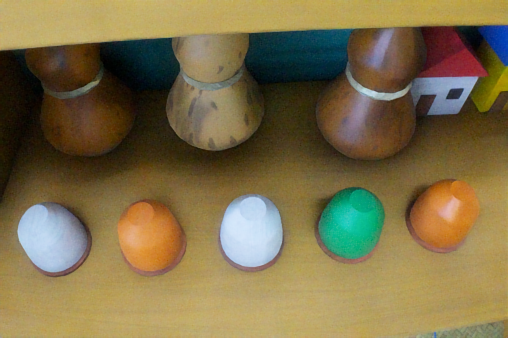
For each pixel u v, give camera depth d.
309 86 0.543
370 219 0.343
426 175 0.440
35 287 0.373
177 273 0.380
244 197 0.364
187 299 0.363
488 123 0.485
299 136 0.487
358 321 0.340
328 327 0.339
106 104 0.420
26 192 0.448
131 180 0.455
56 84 0.380
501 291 0.345
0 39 0.076
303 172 0.452
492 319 0.330
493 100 0.481
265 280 0.372
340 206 0.357
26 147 0.493
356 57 0.361
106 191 0.446
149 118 0.517
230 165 0.463
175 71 0.536
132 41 0.495
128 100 0.450
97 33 0.076
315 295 0.359
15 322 0.349
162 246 0.355
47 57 0.360
